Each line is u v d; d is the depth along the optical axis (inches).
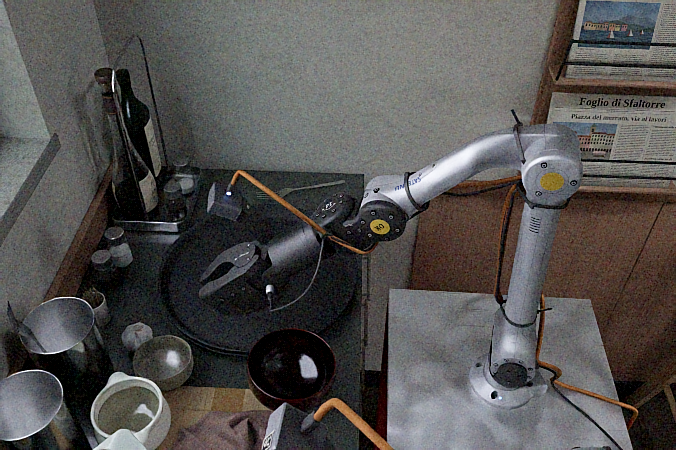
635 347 72.98
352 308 44.31
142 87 52.73
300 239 35.24
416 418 39.62
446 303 46.46
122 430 29.72
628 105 50.84
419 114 53.36
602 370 42.29
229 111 53.98
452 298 46.81
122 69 46.62
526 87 51.18
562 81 47.40
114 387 36.34
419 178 31.73
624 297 67.26
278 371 39.48
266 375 39.00
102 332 42.59
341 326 43.16
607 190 54.19
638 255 62.99
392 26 48.18
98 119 49.72
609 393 40.99
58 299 37.65
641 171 53.62
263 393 35.51
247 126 54.93
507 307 36.38
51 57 41.62
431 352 43.28
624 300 67.58
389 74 50.95
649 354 73.77
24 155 40.60
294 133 55.22
